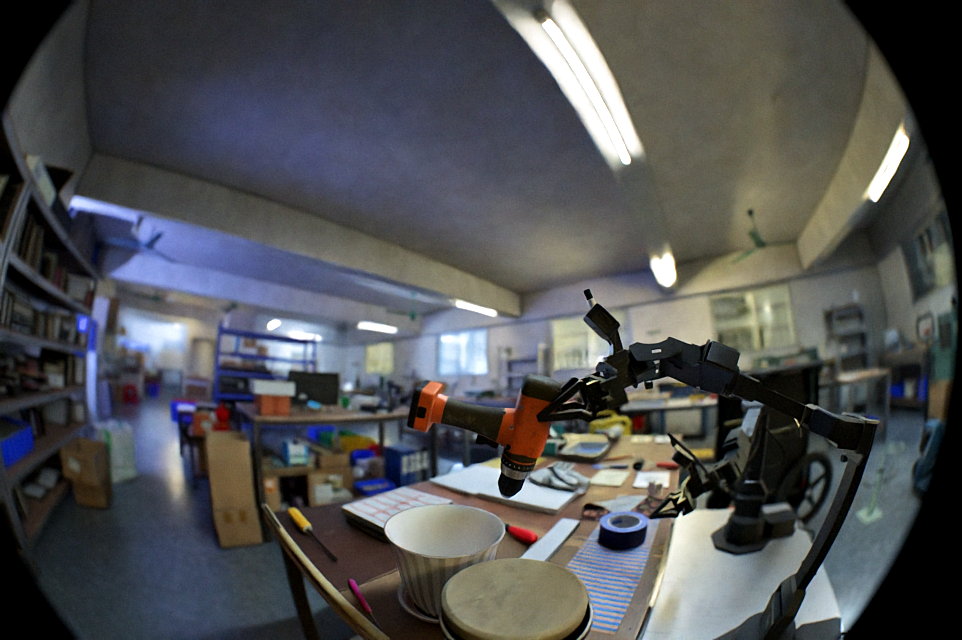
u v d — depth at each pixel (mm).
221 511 1200
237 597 754
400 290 6893
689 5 743
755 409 508
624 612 281
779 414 1036
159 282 4023
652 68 1354
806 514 698
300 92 1668
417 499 801
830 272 2471
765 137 1503
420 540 450
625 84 1569
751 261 3750
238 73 1317
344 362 12321
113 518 748
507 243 4473
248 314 4813
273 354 10118
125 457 1353
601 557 472
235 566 994
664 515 473
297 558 453
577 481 871
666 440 1377
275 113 1812
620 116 1353
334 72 1554
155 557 703
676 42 1066
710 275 4320
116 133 1207
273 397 1706
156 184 1928
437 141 2384
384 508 719
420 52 1477
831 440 138
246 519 1304
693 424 3643
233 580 869
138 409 3851
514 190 3122
